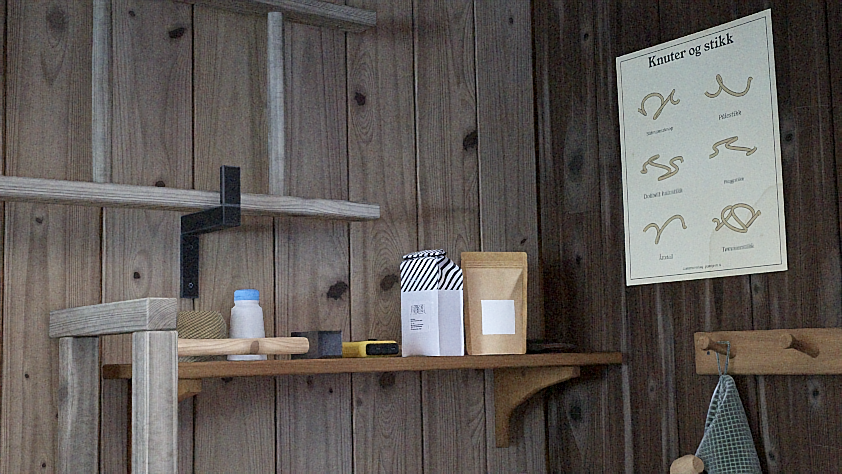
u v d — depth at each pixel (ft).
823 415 5.801
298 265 6.441
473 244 7.196
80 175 5.756
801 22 6.008
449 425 6.946
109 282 5.785
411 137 6.997
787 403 5.970
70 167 5.731
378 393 6.671
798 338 5.863
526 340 6.937
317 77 6.640
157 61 6.058
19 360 5.493
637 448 6.773
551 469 7.355
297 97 6.546
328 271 6.553
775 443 6.018
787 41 6.070
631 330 6.851
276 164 6.091
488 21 7.453
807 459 5.863
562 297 7.343
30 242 5.578
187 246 6.023
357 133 6.765
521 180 7.486
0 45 5.589
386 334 6.745
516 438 7.245
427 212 7.008
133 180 5.914
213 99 6.228
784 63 6.079
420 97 7.064
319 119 6.619
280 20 6.183
